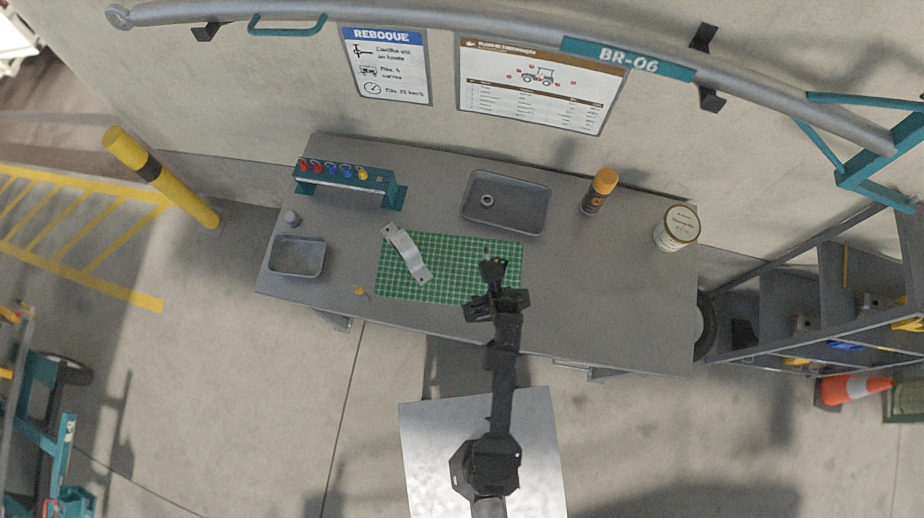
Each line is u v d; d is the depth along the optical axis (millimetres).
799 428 1899
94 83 1285
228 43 1042
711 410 1956
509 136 1284
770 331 1587
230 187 2134
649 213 1339
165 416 1925
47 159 2482
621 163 1279
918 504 1656
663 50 668
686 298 1249
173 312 2110
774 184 1141
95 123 2568
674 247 1242
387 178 1245
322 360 2047
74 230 2276
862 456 1813
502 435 813
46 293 2129
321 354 2056
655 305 1242
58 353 2005
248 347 2059
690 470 1861
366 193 1357
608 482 1858
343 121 1371
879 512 1680
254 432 1922
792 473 1819
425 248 1296
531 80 1015
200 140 1663
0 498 1253
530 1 790
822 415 1914
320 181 1257
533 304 1245
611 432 1937
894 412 1883
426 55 1000
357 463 1891
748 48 731
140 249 2230
